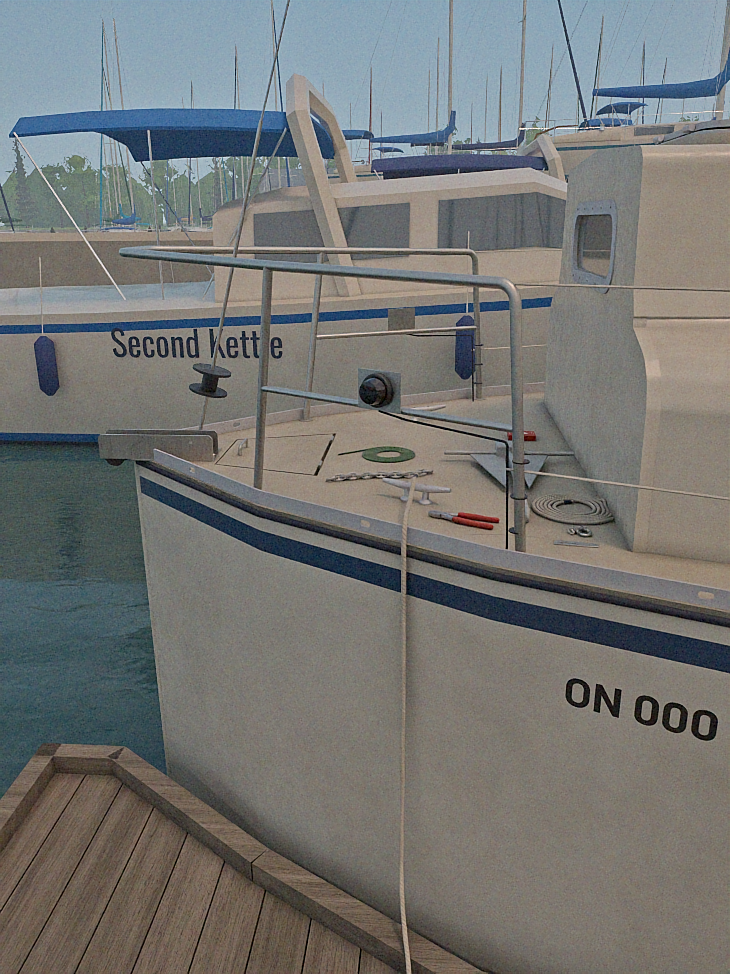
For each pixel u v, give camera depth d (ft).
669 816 5.642
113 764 8.985
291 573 6.969
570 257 8.859
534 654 5.772
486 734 6.171
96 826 8.301
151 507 8.567
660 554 5.910
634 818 5.778
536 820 6.184
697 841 5.597
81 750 9.132
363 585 6.509
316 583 6.821
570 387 8.719
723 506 5.643
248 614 7.543
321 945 6.917
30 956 6.837
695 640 5.189
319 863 7.833
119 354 26.299
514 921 6.579
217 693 8.397
